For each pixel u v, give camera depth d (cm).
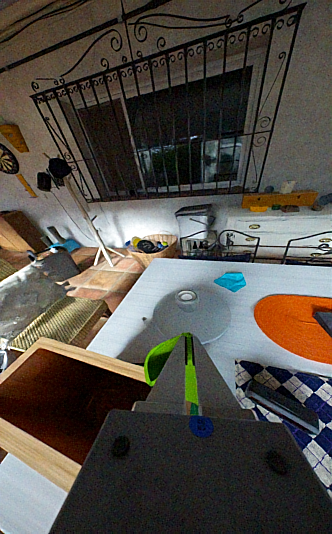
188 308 55.3
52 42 129.9
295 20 91.8
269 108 126.9
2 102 169.2
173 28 104.6
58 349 28.0
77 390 40.0
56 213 266.2
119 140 181.7
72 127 174.9
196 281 83.0
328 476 29.7
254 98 136.4
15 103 166.9
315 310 59.6
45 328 100.3
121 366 24.4
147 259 181.9
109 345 57.2
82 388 41.5
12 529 28.6
